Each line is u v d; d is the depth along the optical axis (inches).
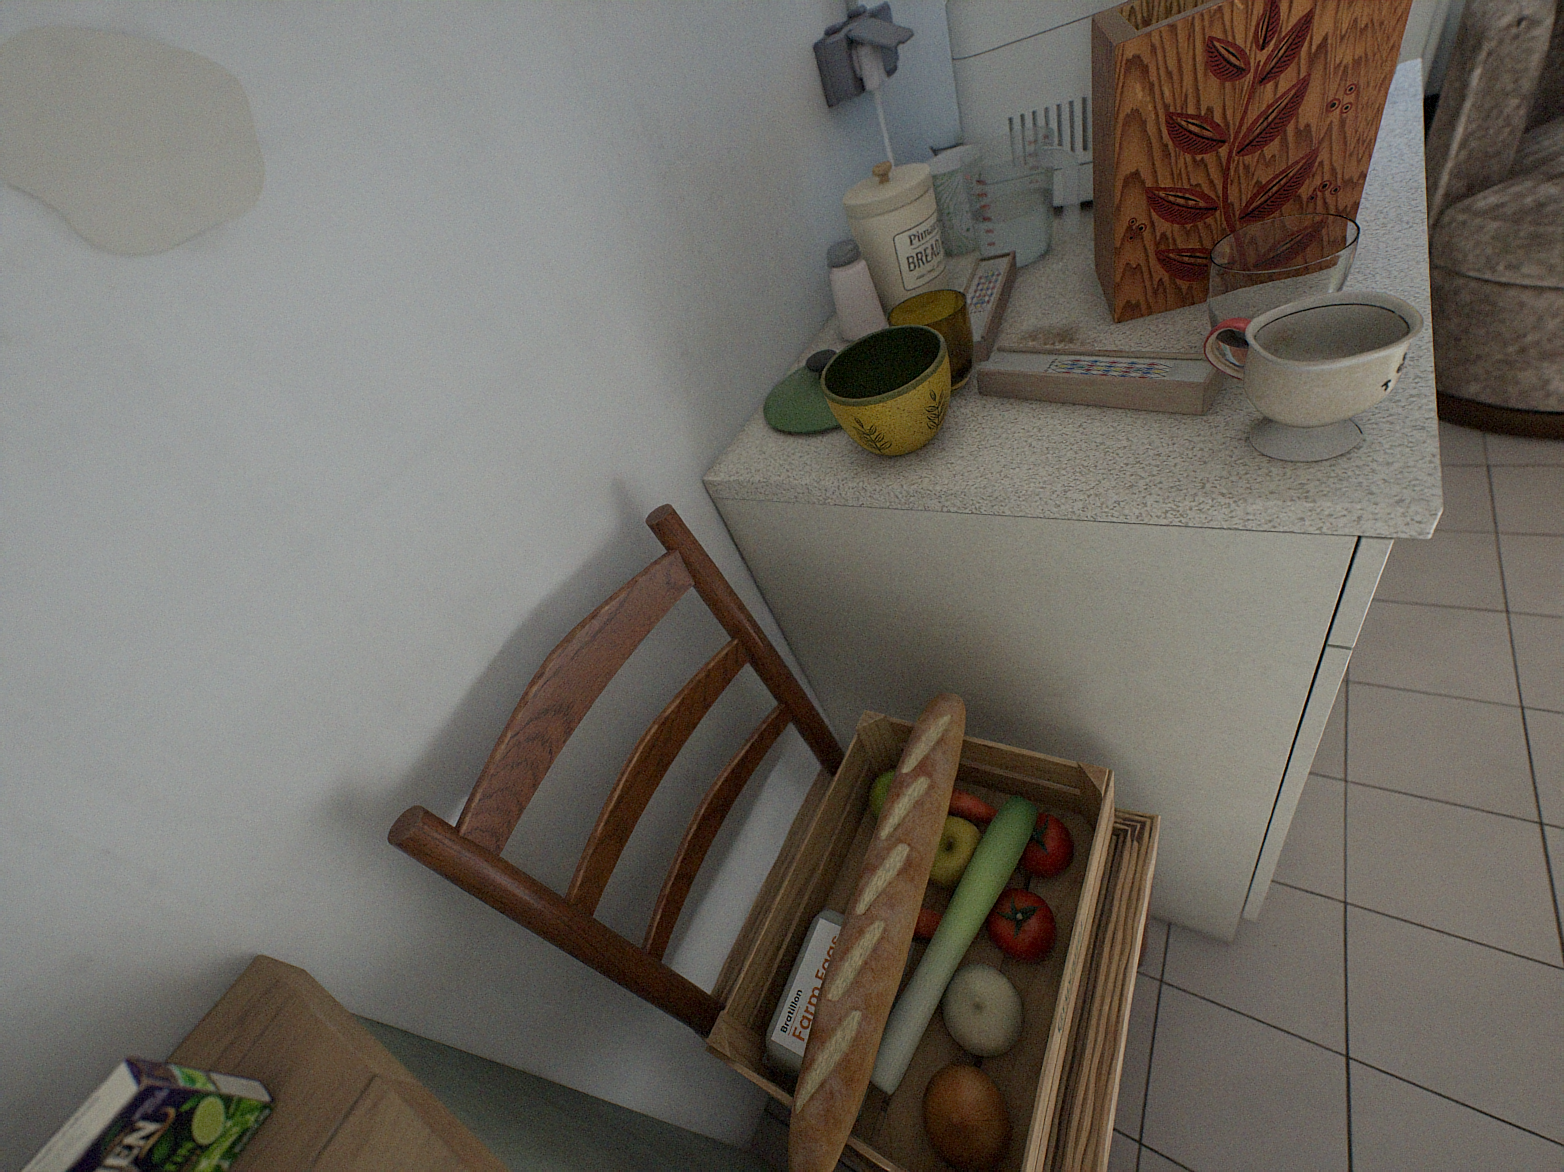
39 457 13.45
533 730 21.95
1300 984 37.30
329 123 16.71
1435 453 17.65
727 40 27.68
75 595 14.05
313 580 17.51
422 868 20.97
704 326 28.60
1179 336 24.79
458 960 22.43
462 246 19.69
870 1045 21.53
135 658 14.90
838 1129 20.33
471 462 20.72
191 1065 15.71
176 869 15.96
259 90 15.58
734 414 30.98
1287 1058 35.52
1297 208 23.14
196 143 14.78
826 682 38.15
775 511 28.65
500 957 23.81
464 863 19.40
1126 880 27.51
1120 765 30.91
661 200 25.77
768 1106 41.50
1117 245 24.73
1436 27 51.75
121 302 14.12
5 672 13.44
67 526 13.85
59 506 13.73
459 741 21.50
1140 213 23.90
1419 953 36.71
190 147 14.71
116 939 15.29
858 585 29.85
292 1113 14.07
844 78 32.79
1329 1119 33.68
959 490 23.09
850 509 26.37
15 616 13.45
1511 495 53.11
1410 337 16.09
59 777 14.21
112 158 13.82
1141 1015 38.54
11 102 12.76
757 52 29.27
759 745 30.88
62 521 13.79
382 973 20.34
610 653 24.42
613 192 23.88
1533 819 39.11
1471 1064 33.53
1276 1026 36.46
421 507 19.61
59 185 13.30
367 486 18.32
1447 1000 35.21
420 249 18.74
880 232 31.27
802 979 26.01
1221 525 19.50
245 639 16.46
